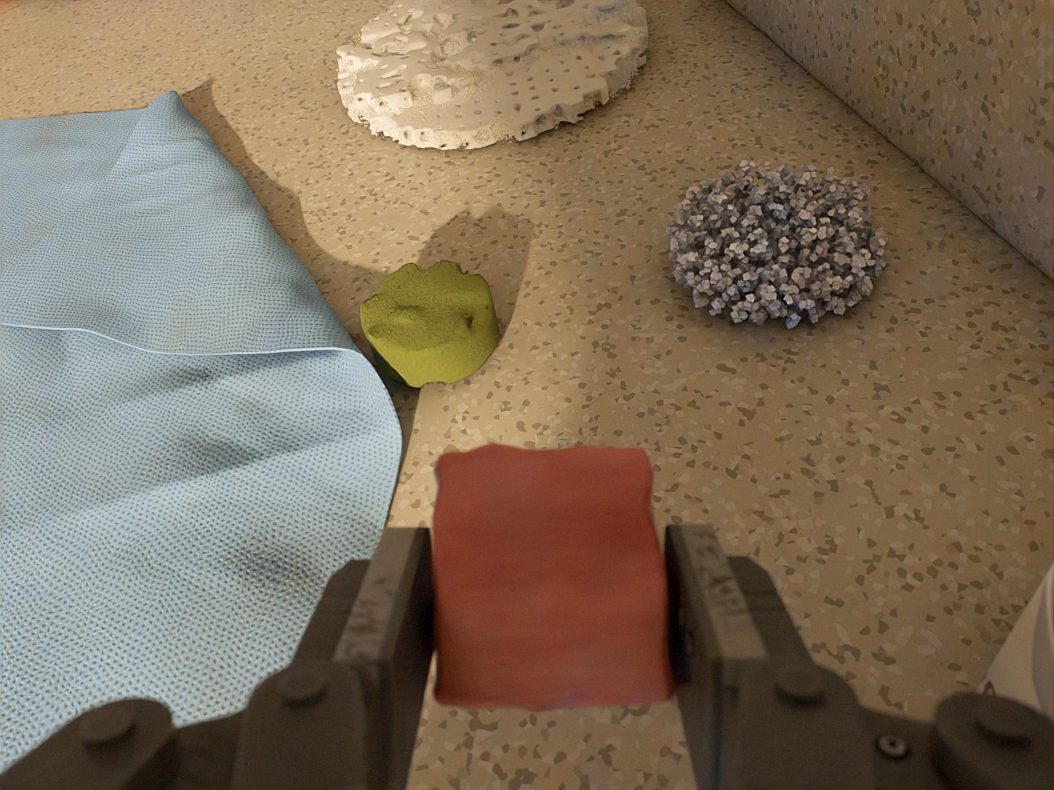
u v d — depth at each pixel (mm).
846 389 235
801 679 89
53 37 496
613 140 336
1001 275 255
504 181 328
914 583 194
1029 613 142
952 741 82
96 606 221
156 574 225
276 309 274
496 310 278
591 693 112
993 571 193
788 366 243
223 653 206
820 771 78
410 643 112
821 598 195
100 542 235
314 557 221
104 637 214
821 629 190
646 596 115
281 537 227
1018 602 188
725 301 253
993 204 262
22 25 516
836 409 231
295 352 277
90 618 219
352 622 105
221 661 205
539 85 353
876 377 236
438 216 318
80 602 223
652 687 109
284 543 226
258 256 299
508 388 254
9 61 481
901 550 200
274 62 429
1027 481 207
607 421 240
